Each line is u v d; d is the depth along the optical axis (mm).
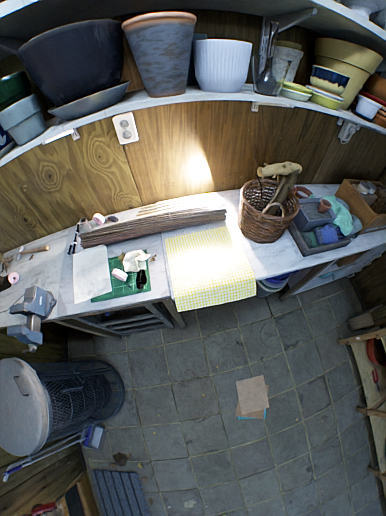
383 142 726
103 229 805
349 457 838
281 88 352
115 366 1419
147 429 1159
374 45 189
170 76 279
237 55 246
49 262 847
